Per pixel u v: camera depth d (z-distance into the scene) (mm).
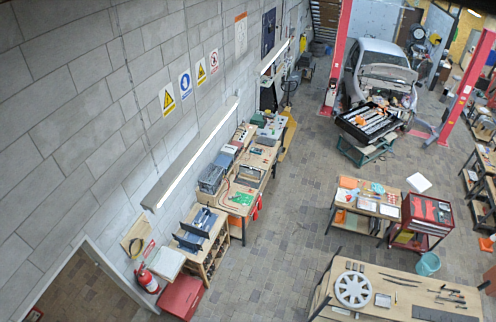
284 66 5955
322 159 5223
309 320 2715
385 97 5921
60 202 1384
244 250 3759
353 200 3450
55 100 1214
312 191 4609
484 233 3760
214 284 3353
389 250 3685
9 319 1078
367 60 6740
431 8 8345
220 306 3125
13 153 1041
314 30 9645
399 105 5428
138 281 2212
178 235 2976
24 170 1117
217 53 2883
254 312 3072
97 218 1726
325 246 3793
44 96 1142
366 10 10455
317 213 4254
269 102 5825
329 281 2383
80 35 1243
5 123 970
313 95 7136
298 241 3869
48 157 1249
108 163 1735
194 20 2270
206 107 2998
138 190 2146
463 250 3564
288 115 5751
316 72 8295
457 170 4974
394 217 3200
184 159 1650
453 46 9831
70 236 1497
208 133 1848
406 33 10619
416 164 5121
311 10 7988
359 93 5577
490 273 3023
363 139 4523
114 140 1742
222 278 3423
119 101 1697
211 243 2913
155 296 2807
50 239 1341
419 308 2093
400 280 2335
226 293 3261
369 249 3722
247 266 3566
